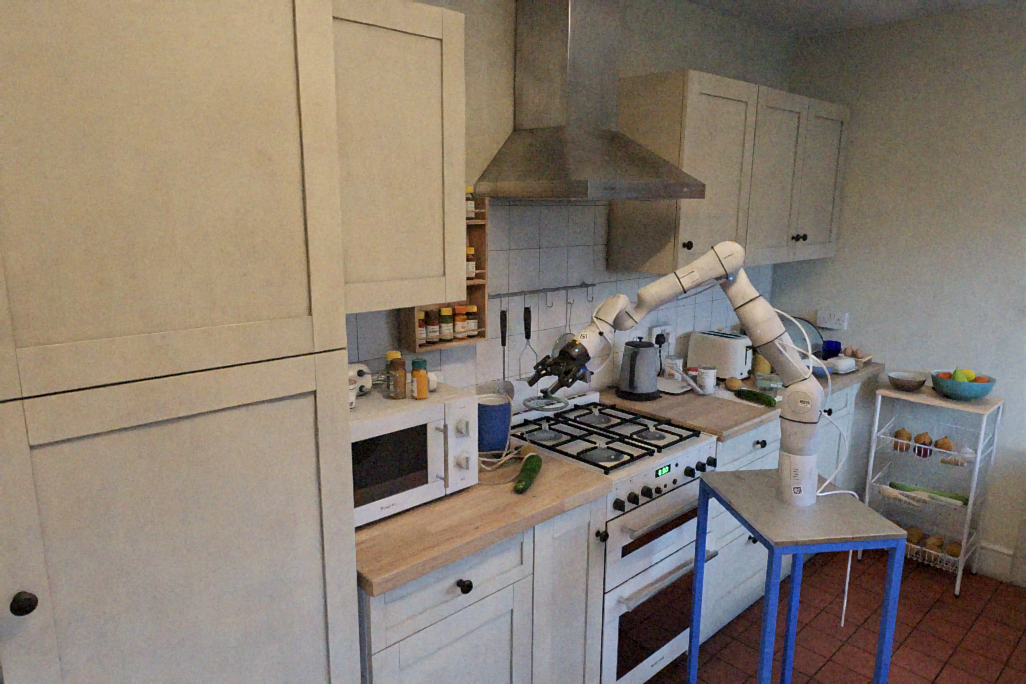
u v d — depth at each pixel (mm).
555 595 1905
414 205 1703
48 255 990
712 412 2589
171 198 1089
